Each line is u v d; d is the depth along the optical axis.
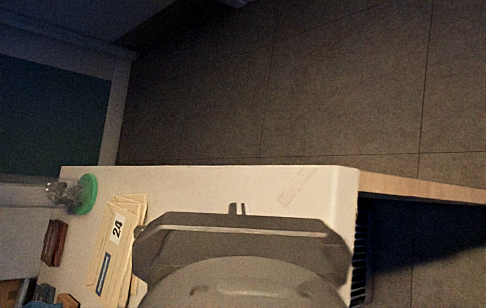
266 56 1.544
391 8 1.145
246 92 1.601
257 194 0.337
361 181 0.314
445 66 0.990
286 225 0.214
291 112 1.376
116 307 0.503
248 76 1.611
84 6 1.960
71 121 2.401
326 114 1.251
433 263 0.924
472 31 0.960
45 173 2.304
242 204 0.285
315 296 0.130
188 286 0.132
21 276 1.777
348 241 0.284
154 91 2.292
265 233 0.205
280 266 0.142
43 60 2.315
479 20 0.954
